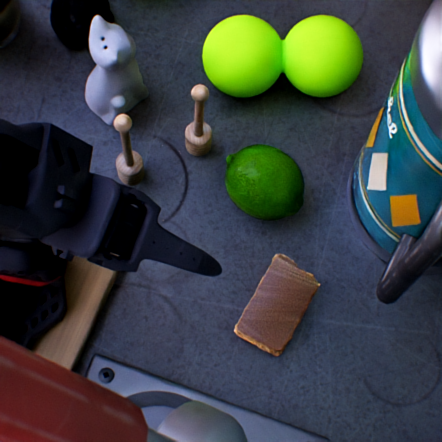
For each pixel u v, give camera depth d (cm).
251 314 73.8
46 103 79.5
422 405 74.0
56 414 27.3
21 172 55.2
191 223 77.2
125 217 57.3
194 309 75.5
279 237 77.2
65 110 79.4
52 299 72.0
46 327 71.8
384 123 63.1
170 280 76.0
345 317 75.6
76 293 74.0
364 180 70.9
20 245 62.2
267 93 80.3
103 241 56.6
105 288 74.1
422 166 58.7
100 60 69.9
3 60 80.4
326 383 74.3
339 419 73.6
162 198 77.7
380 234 72.9
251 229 77.3
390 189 65.6
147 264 76.3
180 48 81.1
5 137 52.4
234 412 72.5
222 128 79.4
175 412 42.2
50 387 27.2
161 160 78.5
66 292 73.9
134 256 58.1
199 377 74.1
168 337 74.8
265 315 73.8
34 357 27.2
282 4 82.5
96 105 76.8
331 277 76.4
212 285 76.0
